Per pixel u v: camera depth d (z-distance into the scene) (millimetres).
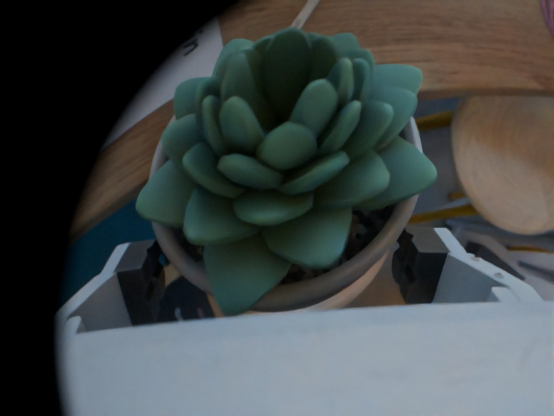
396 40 196
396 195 80
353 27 178
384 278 1306
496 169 550
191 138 53
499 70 237
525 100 521
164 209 56
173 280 652
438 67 218
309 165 60
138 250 62
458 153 513
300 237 69
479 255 1154
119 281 56
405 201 90
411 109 74
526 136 551
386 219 99
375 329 51
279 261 72
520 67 242
